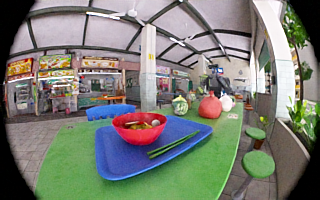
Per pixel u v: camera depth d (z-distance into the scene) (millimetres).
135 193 109
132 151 235
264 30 823
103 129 342
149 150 244
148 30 2990
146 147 260
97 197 78
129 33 3796
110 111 596
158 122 315
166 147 257
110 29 3149
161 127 253
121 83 5512
